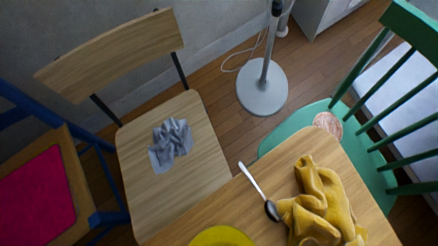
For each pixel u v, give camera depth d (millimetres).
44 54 864
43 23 782
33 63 866
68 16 811
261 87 1389
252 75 1443
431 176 1031
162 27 686
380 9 1607
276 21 924
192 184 846
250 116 1395
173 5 1029
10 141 1086
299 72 1475
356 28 1565
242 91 1419
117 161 1338
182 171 862
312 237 482
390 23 619
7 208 836
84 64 654
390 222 1183
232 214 541
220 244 502
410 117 1121
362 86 1182
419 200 1210
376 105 1147
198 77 1492
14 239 802
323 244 493
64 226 809
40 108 846
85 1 805
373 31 1552
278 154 581
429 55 589
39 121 1095
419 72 1195
